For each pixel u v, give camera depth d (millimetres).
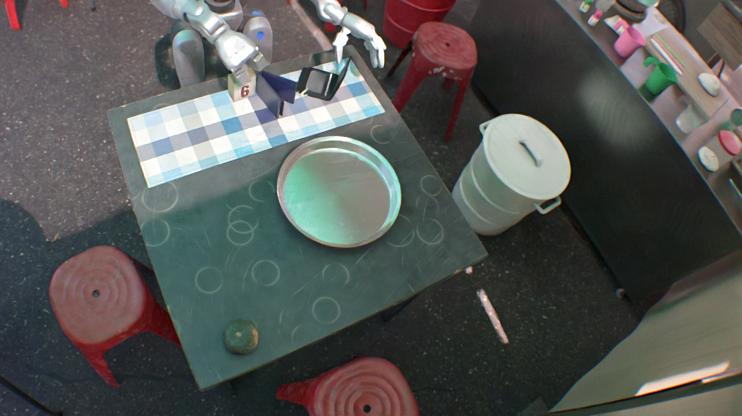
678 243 1568
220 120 1215
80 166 1859
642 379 1254
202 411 1471
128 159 1110
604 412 1231
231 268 1020
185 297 967
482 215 1901
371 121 1300
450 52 1946
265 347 944
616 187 1789
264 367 1593
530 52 1978
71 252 1666
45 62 2101
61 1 2259
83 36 2226
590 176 1901
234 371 906
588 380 1622
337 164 1204
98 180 1843
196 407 1475
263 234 1075
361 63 1409
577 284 1979
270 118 1245
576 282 1983
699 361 1047
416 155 1267
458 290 1875
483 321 1820
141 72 2167
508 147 1744
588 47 1696
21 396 1217
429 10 2244
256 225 1084
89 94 2051
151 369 1511
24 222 1682
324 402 1164
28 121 1917
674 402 919
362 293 1043
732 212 1322
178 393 1488
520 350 1776
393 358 1688
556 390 1703
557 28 1799
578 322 1880
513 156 1725
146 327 1244
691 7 2614
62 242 1678
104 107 2030
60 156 1863
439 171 2167
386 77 2415
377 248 1107
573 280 1986
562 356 1786
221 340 934
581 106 1829
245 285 1006
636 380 1284
